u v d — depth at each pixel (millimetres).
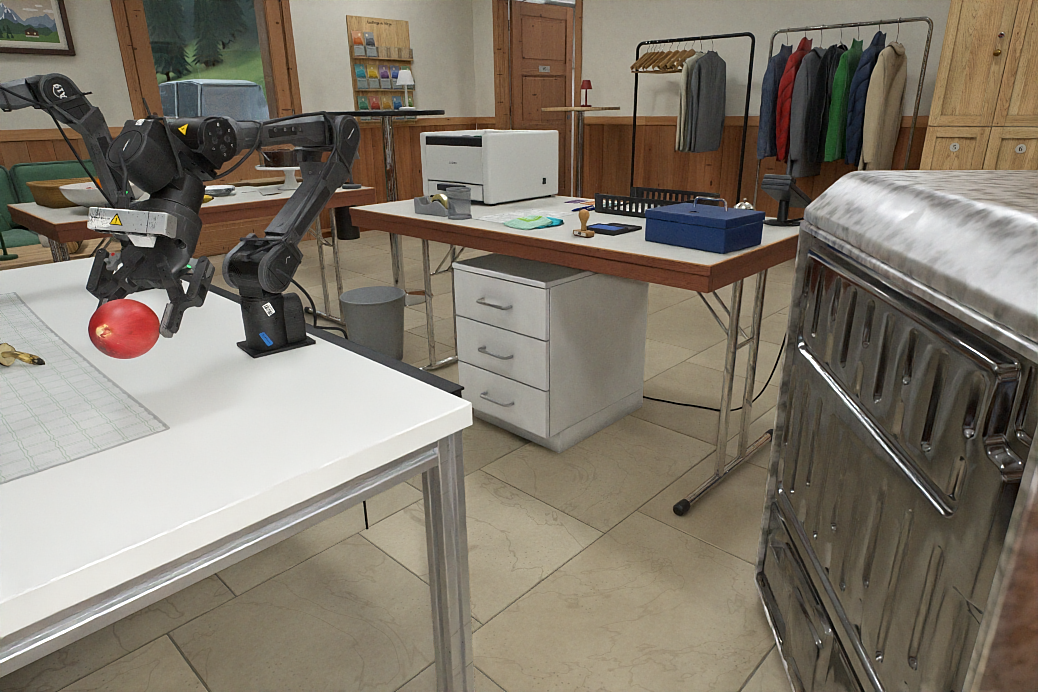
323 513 722
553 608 1514
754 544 1723
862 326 982
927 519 788
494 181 2431
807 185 4768
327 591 1578
